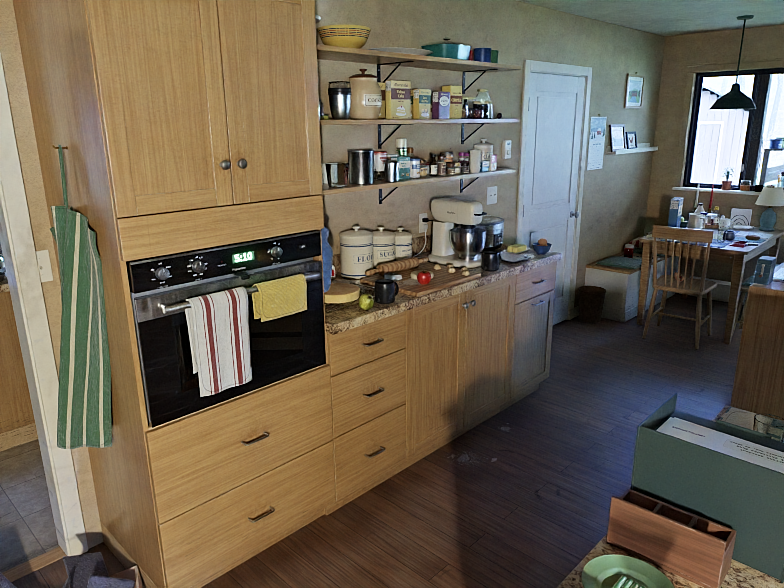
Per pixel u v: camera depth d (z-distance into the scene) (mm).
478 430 3370
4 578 2085
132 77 1660
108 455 2205
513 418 3502
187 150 1814
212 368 1917
